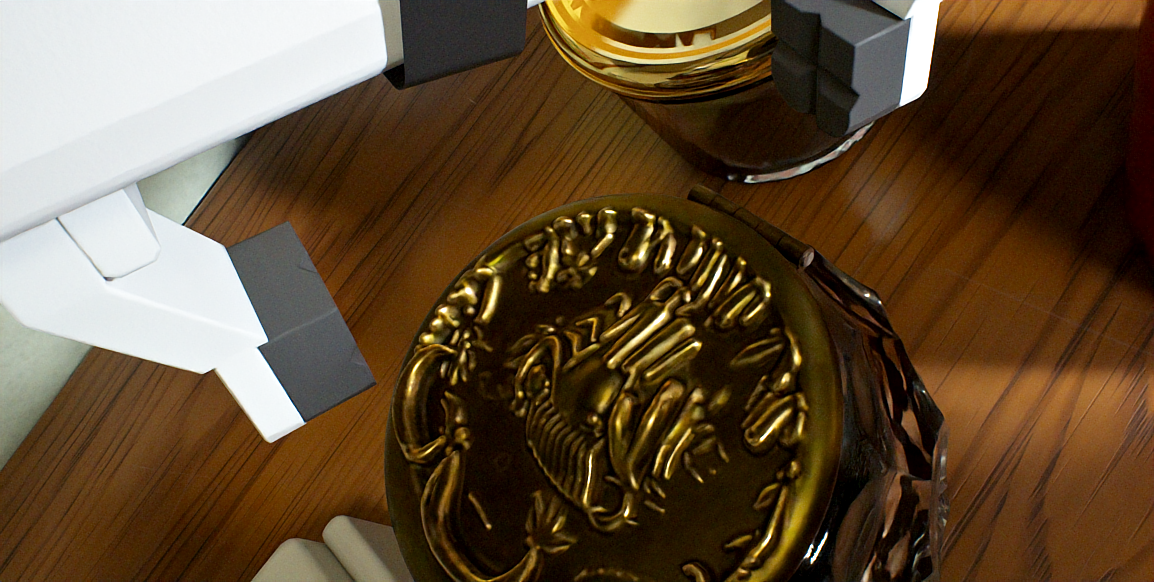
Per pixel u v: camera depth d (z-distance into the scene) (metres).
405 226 0.303
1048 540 0.199
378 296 0.297
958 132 0.239
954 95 0.243
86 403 0.335
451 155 0.306
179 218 0.350
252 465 0.294
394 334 0.289
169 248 0.105
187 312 0.096
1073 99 0.230
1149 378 0.202
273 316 0.107
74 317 0.089
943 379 0.219
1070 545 0.197
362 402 0.285
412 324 0.288
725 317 0.150
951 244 0.229
